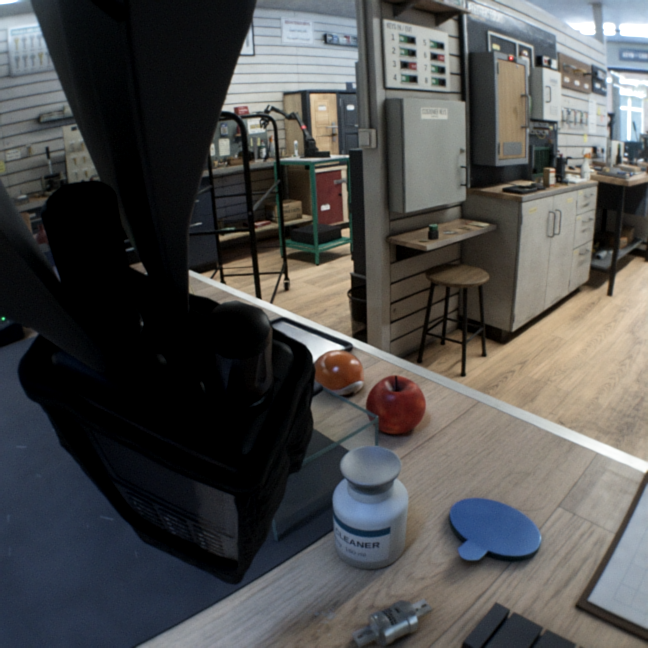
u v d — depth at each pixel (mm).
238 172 4622
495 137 2247
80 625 336
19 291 65
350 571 404
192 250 3927
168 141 66
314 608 368
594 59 3381
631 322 2744
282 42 4450
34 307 70
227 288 1131
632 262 3922
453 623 341
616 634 297
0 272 60
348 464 397
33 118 3189
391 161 2036
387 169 2072
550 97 2568
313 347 811
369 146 1999
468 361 2442
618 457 501
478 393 662
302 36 4574
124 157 72
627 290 3267
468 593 368
